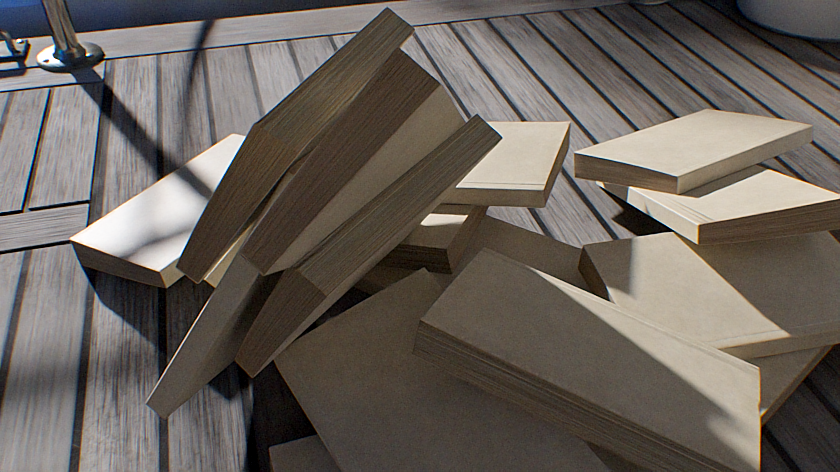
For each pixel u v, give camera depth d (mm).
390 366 421
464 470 373
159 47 892
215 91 805
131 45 897
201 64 857
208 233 369
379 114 301
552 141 579
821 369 497
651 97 796
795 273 506
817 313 480
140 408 471
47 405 473
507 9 987
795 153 708
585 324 426
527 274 461
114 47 892
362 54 413
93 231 573
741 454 361
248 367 418
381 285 540
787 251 522
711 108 777
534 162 556
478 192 542
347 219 373
